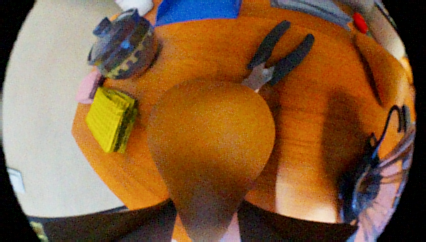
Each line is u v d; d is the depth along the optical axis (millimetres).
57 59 155
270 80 99
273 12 123
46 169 140
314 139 81
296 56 91
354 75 75
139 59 116
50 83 154
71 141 257
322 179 70
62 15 95
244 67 114
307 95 91
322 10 92
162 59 148
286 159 85
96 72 172
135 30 95
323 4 93
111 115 115
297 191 75
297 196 74
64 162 222
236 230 79
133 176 118
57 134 201
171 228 57
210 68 123
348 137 69
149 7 211
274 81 94
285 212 73
